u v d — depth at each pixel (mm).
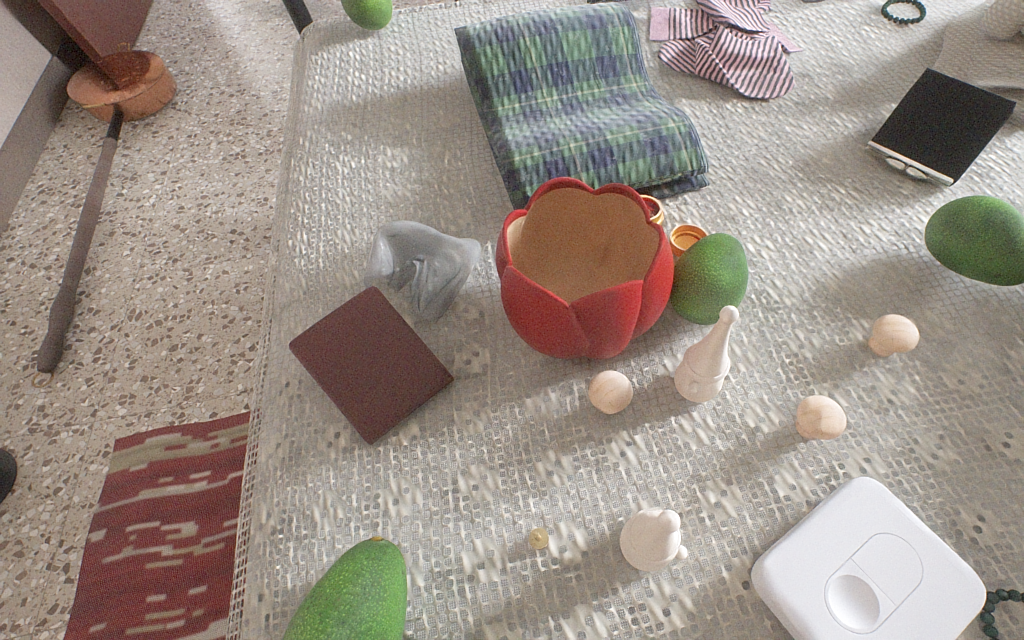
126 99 1423
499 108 562
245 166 1386
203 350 1088
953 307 471
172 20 1782
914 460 399
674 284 420
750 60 638
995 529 365
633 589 356
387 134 599
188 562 867
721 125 600
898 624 311
